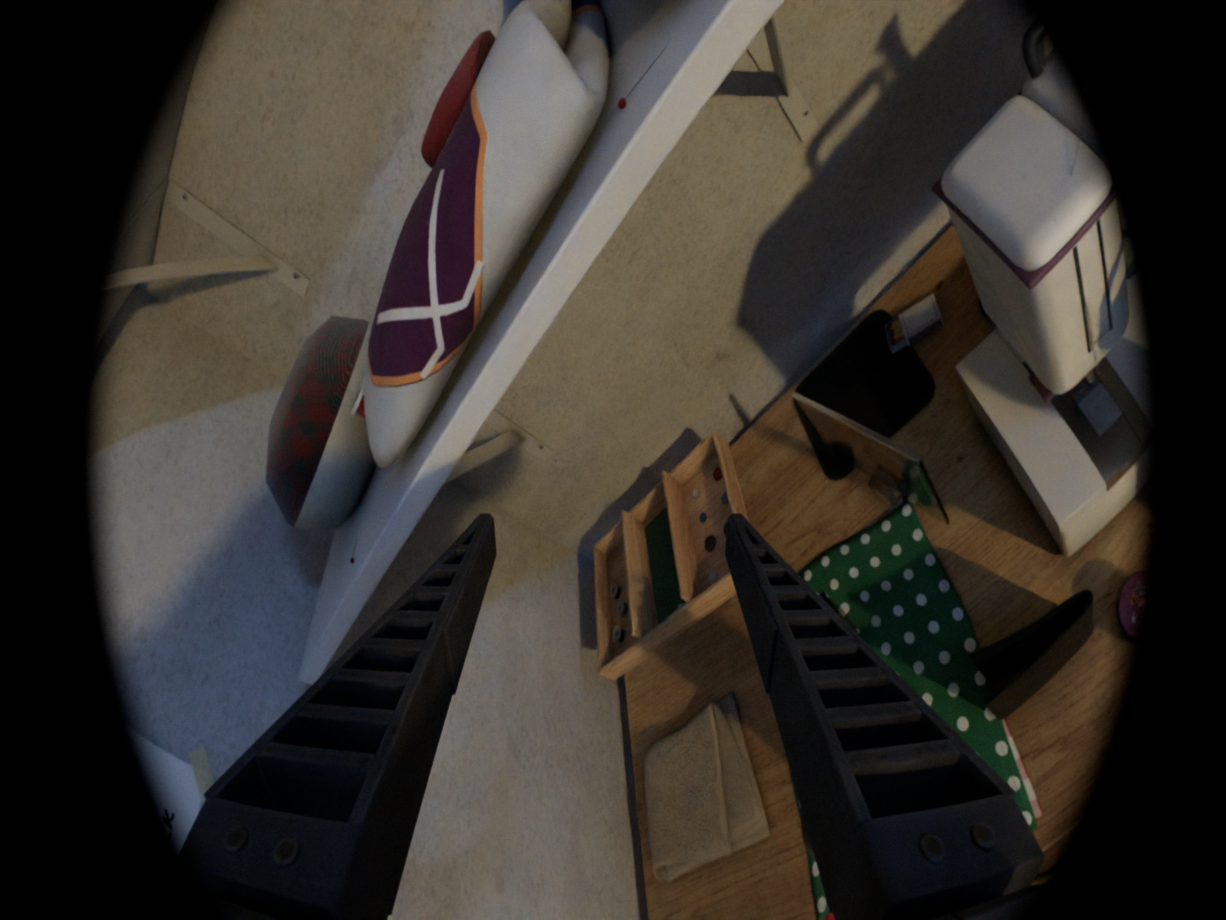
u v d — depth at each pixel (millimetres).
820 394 705
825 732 91
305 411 418
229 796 76
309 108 468
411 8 434
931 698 466
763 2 192
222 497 520
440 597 127
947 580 492
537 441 775
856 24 486
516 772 644
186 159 464
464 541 150
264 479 570
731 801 589
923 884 66
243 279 560
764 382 768
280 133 475
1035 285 257
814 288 679
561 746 719
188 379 543
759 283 664
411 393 304
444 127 304
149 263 511
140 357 501
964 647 457
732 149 556
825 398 696
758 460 759
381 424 322
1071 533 373
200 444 524
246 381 606
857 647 112
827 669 113
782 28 485
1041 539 432
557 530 915
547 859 613
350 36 438
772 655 120
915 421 581
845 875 78
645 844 677
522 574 826
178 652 418
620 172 228
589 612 905
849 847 78
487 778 610
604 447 806
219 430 550
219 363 586
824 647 111
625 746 812
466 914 508
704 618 737
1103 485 339
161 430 492
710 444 705
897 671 502
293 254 554
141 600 407
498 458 791
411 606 126
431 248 266
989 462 496
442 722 115
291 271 562
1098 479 344
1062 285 260
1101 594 373
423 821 526
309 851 69
